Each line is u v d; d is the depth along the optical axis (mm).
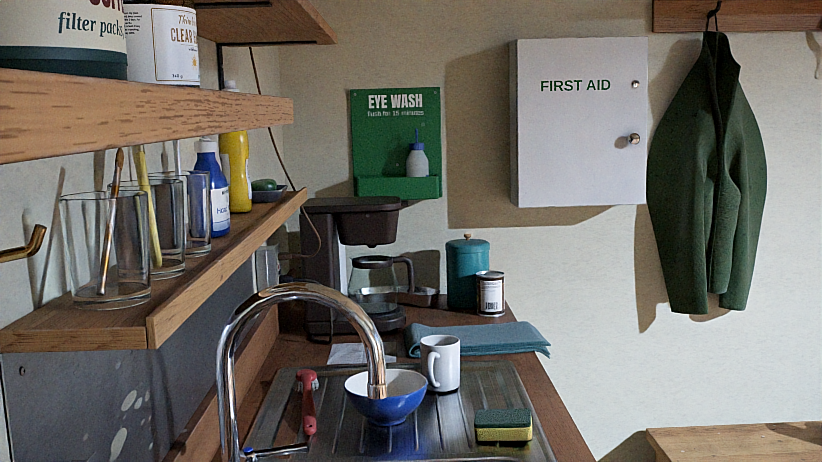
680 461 2172
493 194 2302
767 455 2190
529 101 2113
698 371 2404
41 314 681
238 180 1322
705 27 2222
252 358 1607
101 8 392
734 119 2195
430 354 1498
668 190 2287
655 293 2362
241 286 1602
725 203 2196
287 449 1092
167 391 1080
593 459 1217
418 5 2213
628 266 2346
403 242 2318
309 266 1890
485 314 2066
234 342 960
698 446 2263
